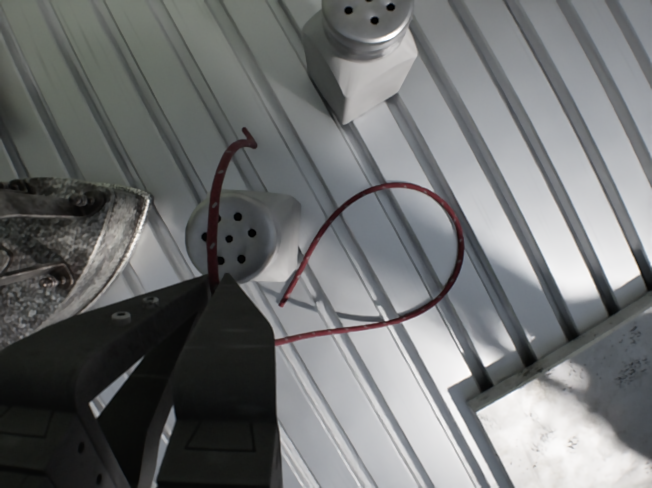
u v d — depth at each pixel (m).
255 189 0.266
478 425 0.259
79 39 0.249
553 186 0.263
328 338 0.260
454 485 0.265
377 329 0.259
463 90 0.250
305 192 0.255
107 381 0.079
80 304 0.242
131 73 0.260
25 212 0.161
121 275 0.259
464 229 0.267
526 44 0.248
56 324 0.086
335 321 0.271
